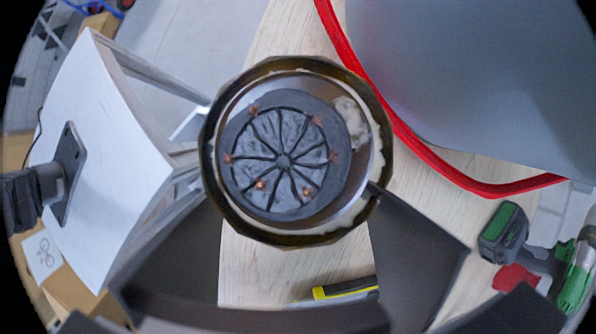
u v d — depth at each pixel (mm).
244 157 82
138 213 178
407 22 83
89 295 287
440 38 70
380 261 79
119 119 158
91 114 144
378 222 84
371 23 114
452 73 79
